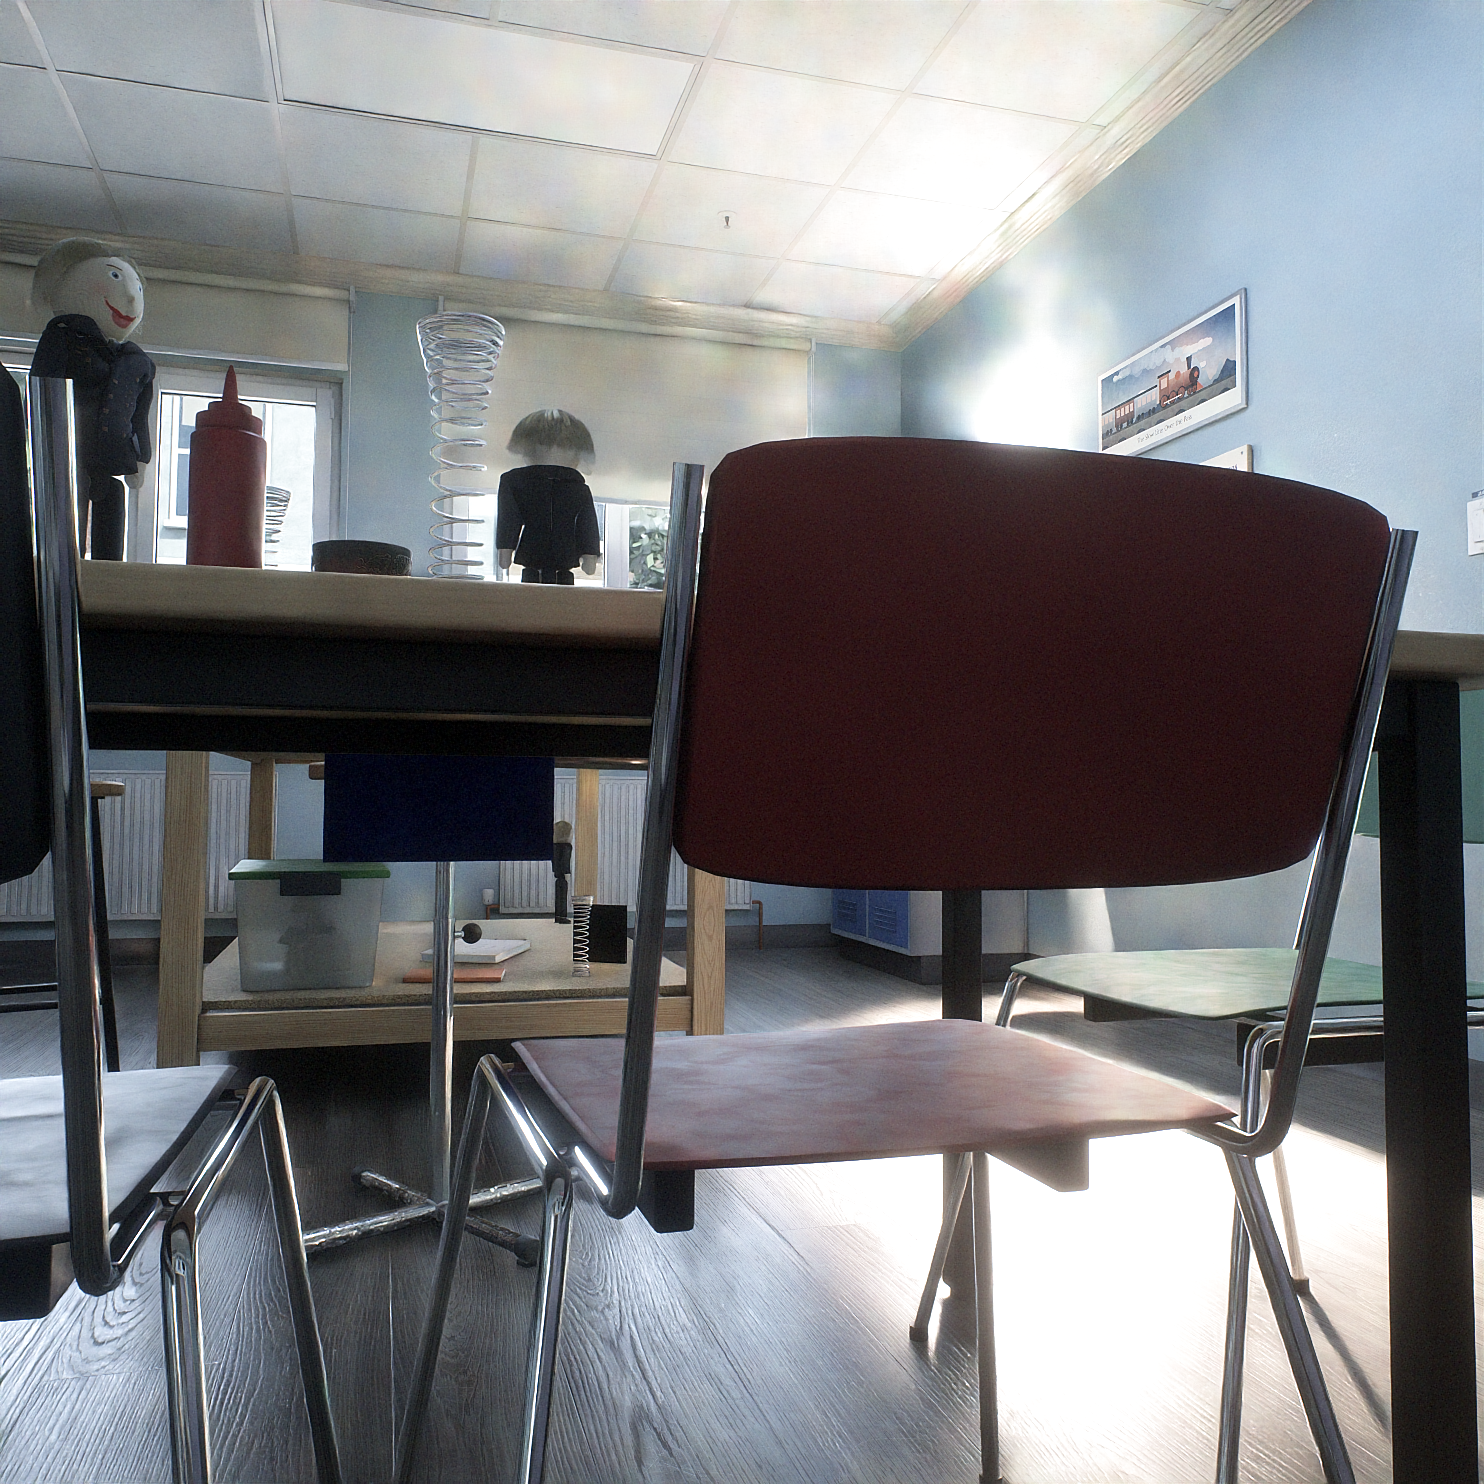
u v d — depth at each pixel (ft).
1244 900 11.060
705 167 13.906
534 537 4.767
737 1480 3.863
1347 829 2.167
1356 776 2.146
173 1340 1.776
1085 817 1.987
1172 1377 4.577
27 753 1.457
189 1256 1.825
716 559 1.733
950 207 14.815
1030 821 1.959
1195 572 1.940
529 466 4.774
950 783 1.903
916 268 16.519
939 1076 2.717
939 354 17.452
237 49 11.783
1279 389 10.774
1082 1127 2.305
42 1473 3.873
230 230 15.557
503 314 16.700
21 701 1.440
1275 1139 2.306
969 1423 4.227
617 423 17.164
